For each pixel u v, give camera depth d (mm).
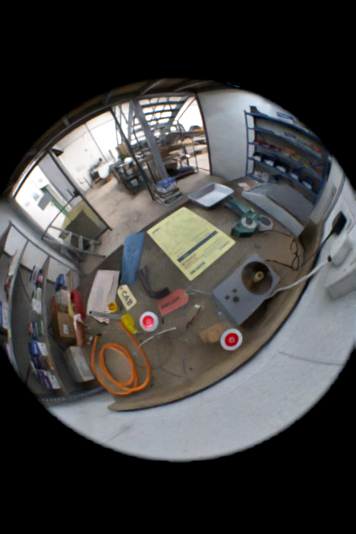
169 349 289
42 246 1049
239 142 1031
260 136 636
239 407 73
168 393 200
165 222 492
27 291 541
